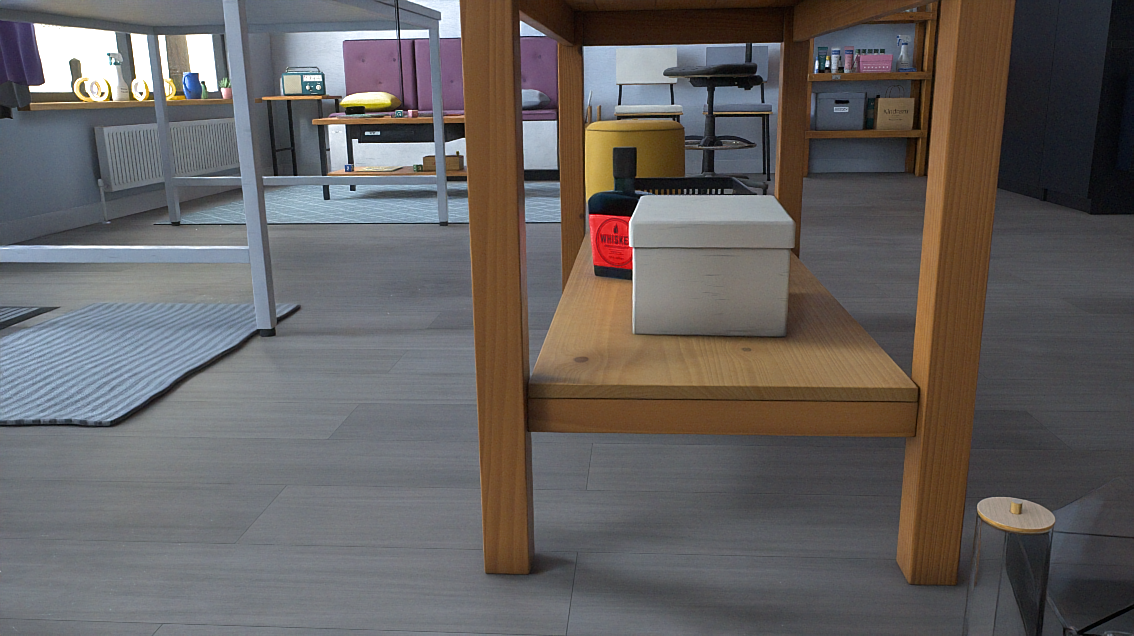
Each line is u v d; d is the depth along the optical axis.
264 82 6.058
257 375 1.866
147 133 4.465
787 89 1.992
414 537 1.176
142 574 1.095
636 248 1.203
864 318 2.247
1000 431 1.503
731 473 1.356
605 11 1.998
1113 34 3.766
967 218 0.937
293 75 5.879
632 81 5.887
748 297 1.200
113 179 4.184
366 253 3.270
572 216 2.098
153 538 1.184
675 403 1.030
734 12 1.978
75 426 1.592
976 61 0.898
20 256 2.173
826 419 1.021
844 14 1.464
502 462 1.045
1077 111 4.028
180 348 2.054
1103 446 1.435
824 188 5.126
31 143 3.744
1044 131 4.357
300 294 2.616
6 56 3.220
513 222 0.974
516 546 1.070
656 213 1.257
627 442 1.481
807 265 2.925
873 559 1.103
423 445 1.482
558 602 1.021
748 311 1.205
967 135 0.916
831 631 0.959
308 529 1.202
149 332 2.197
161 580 1.081
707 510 1.238
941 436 0.997
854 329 1.243
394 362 1.941
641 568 1.091
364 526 1.208
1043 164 4.366
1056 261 2.927
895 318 2.243
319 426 1.574
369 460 1.425
